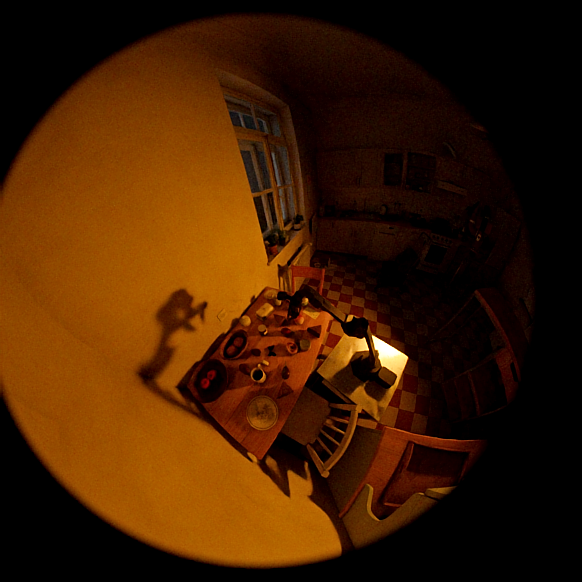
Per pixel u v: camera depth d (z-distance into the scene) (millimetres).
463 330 768
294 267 1401
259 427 550
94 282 349
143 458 157
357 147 1361
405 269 1390
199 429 495
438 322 1064
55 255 198
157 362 641
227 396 726
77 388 161
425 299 1375
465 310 888
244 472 328
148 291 554
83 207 245
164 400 523
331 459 318
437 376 693
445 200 1002
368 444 351
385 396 483
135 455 148
